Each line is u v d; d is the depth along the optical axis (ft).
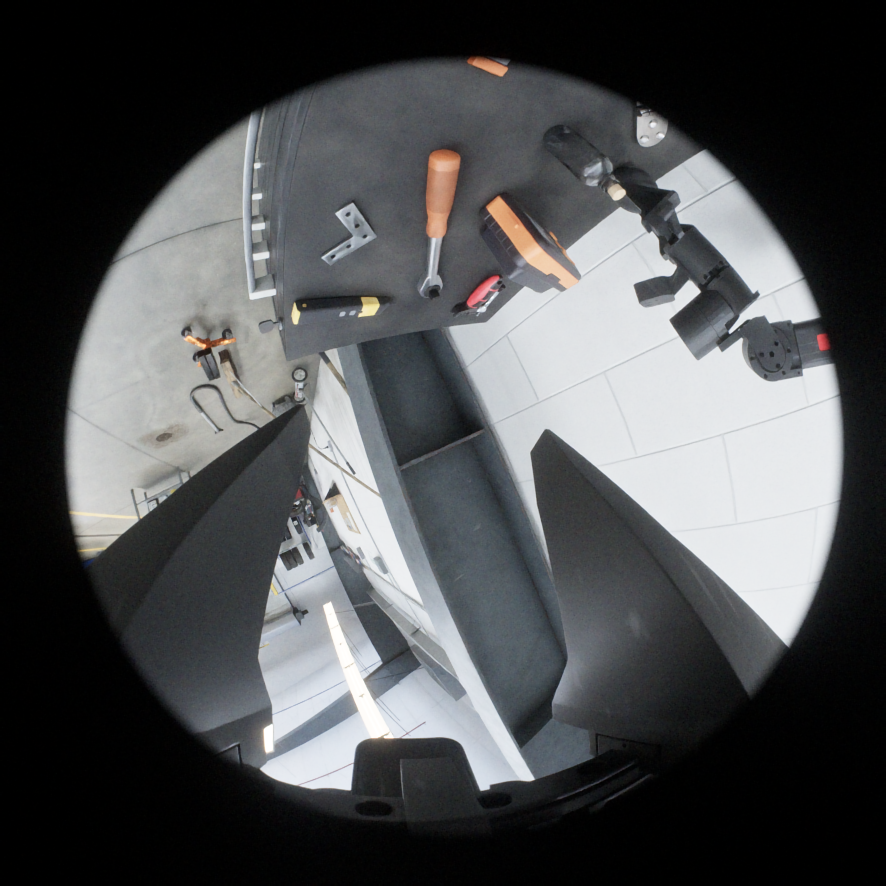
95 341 1.559
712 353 1.101
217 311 3.439
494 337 2.417
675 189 0.781
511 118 0.402
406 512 2.211
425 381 2.884
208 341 3.727
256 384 6.635
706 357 1.141
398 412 2.646
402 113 0.331
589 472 0.177
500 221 0.771
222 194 1.602
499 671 2.499
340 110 0.263
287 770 9.861
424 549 2.137
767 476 0.965
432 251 0.921
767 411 0.897
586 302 1.639
